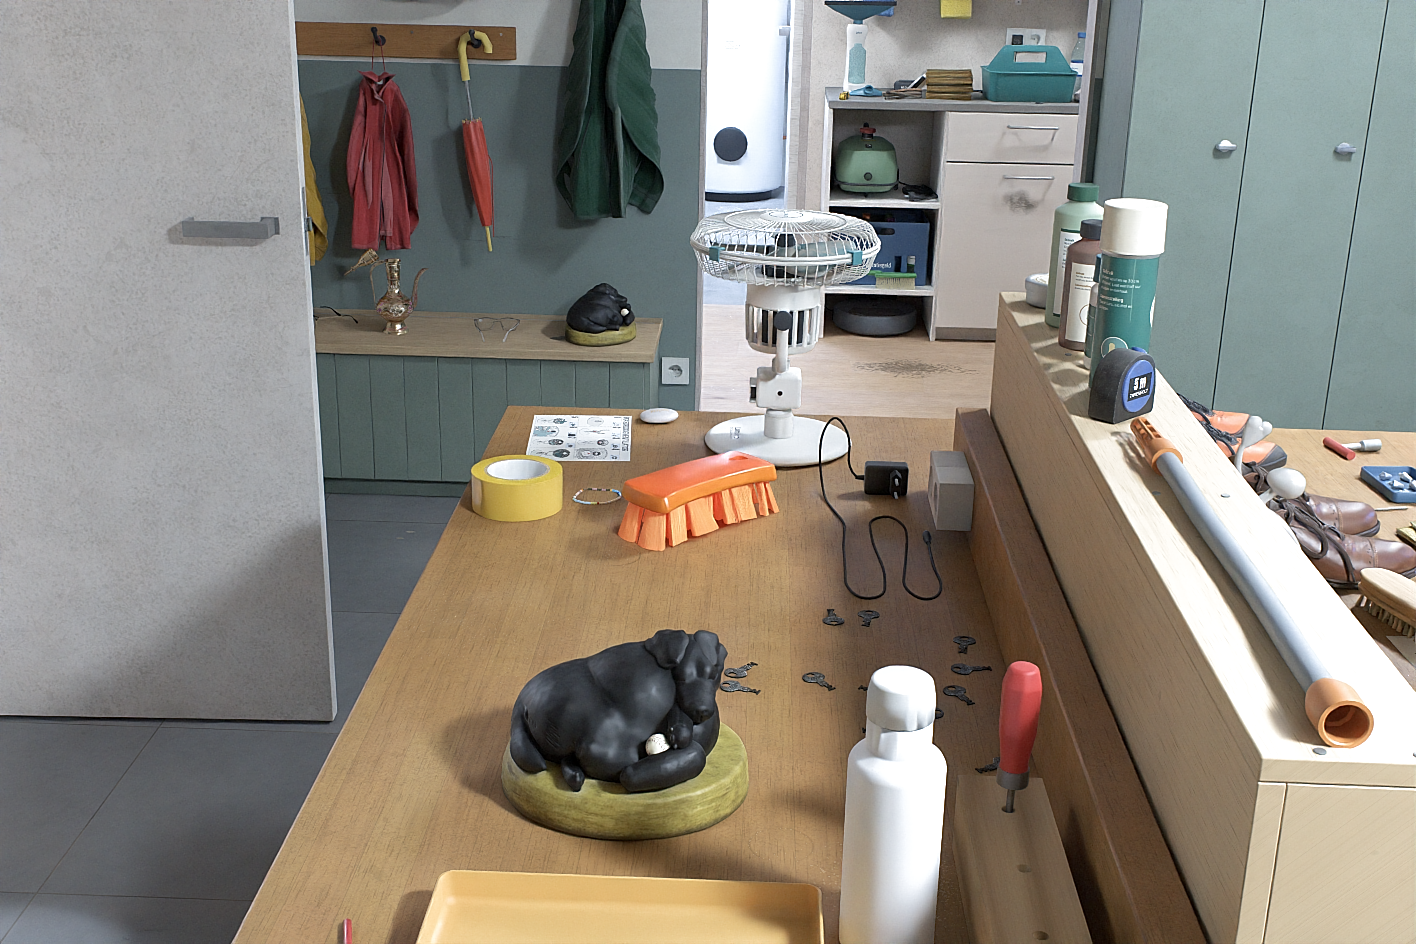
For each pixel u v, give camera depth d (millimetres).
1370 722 1019
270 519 3308
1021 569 1702
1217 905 1097
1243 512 1414
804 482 2265
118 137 3058
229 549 3330
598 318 4581
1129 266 1673
